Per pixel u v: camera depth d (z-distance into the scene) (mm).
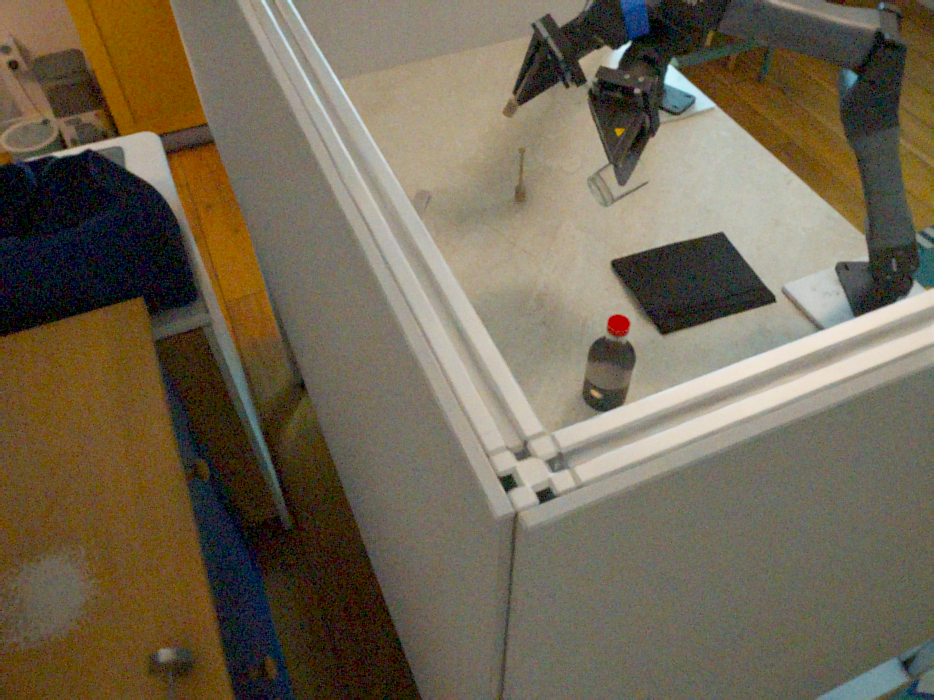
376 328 305
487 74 1654
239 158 861
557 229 1334
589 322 1195
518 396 237
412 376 263
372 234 286
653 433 233
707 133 1509
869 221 1065
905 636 758
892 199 1021
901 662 1484
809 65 3295
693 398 236
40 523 958
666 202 1377
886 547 416
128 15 2563
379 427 404
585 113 1557
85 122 2856
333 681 1698
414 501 364
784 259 1281
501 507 213
